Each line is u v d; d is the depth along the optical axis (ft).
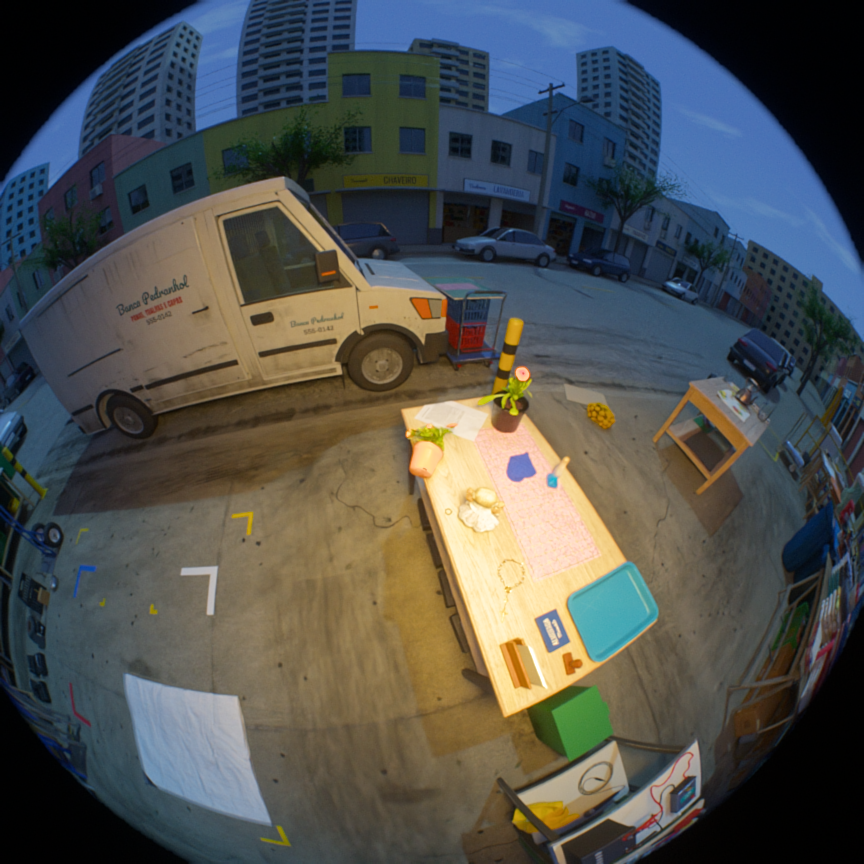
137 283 3.564
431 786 1.784
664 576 3.813
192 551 4.322
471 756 2.148
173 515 4.860
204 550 4.384
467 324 8.420
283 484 5.706
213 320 4.951
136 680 1.983
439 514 2.756
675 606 3.289
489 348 9.225
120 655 2.258
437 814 1.355
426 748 2.290
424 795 1.658
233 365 5.903
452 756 2.172
